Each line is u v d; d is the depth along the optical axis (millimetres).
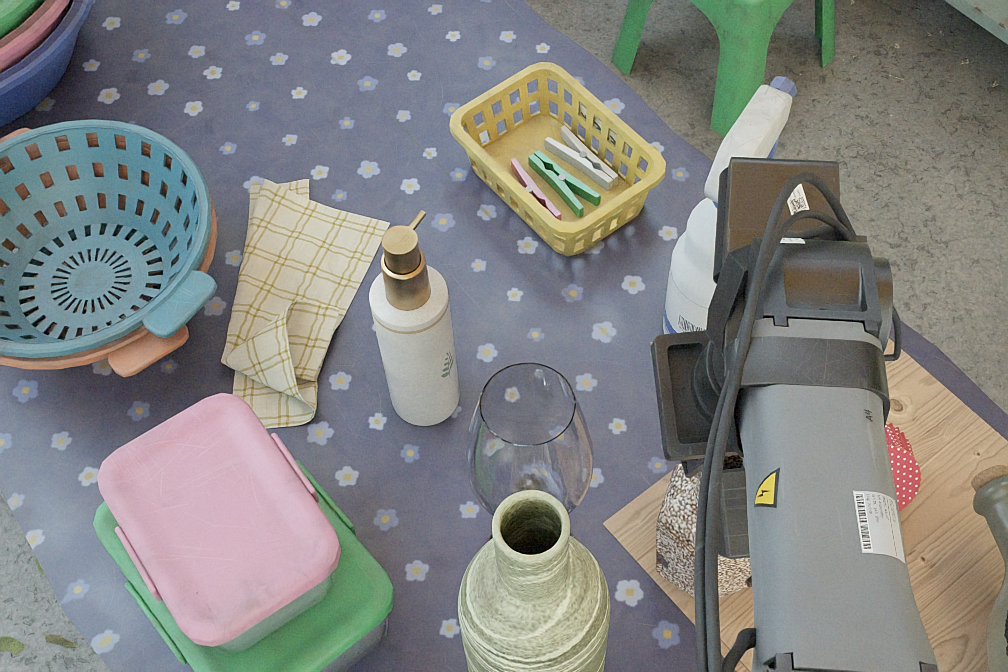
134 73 1221
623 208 1074
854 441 493
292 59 1224
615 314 1053
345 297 1070
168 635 841
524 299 1064
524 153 1145
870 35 2267
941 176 2089
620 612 915
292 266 1082
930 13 2291
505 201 1118
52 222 1081
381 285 898
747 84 2067
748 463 517
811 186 647
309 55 1226
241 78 1213
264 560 800
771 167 651
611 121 1096
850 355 523
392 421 1006
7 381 1038
